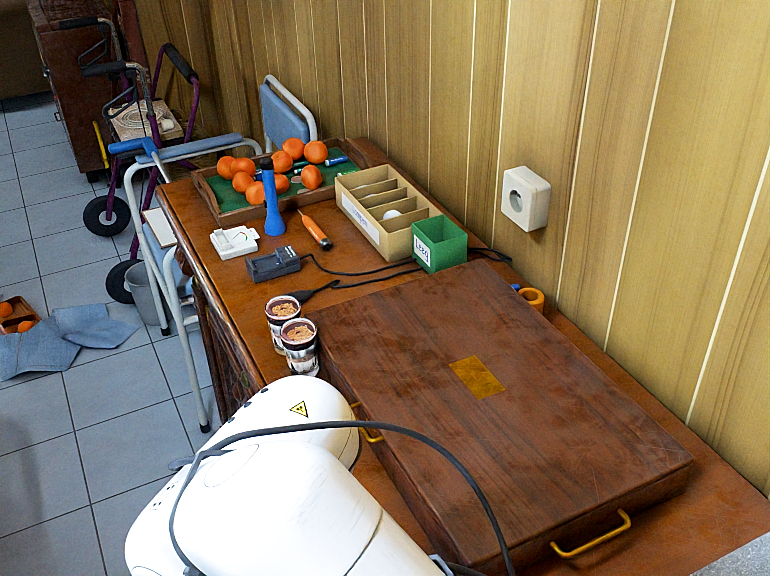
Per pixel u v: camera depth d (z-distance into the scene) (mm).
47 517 2063
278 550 342
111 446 2261
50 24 3117
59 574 1923
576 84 1105
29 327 2655
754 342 939
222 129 3387
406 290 1237
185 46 3170
